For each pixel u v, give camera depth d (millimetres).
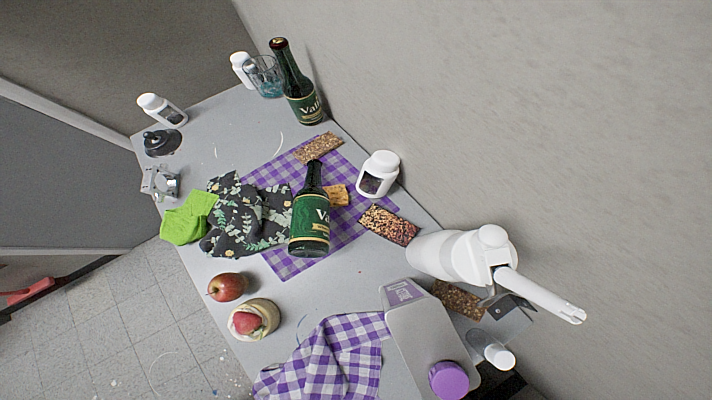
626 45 76
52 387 1008
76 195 763
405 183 435
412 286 301
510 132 155
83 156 657
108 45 462
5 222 683
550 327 313
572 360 323
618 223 128
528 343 468
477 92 154
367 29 198
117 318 1145
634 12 68
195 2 480
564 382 436
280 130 517
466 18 120
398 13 156
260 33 509
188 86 661
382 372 330
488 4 105
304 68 434
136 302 1178
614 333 195
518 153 162
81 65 465
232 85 745
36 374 1033
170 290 1202
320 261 404
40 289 1005
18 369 1043
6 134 490
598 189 126
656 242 114
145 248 1302
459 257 195
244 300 381
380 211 417
